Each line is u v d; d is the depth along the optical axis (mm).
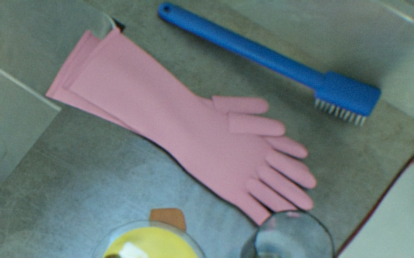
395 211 950
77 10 1077
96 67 1005
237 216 952
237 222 950
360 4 904
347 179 973
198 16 1023
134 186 961
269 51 994
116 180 963
